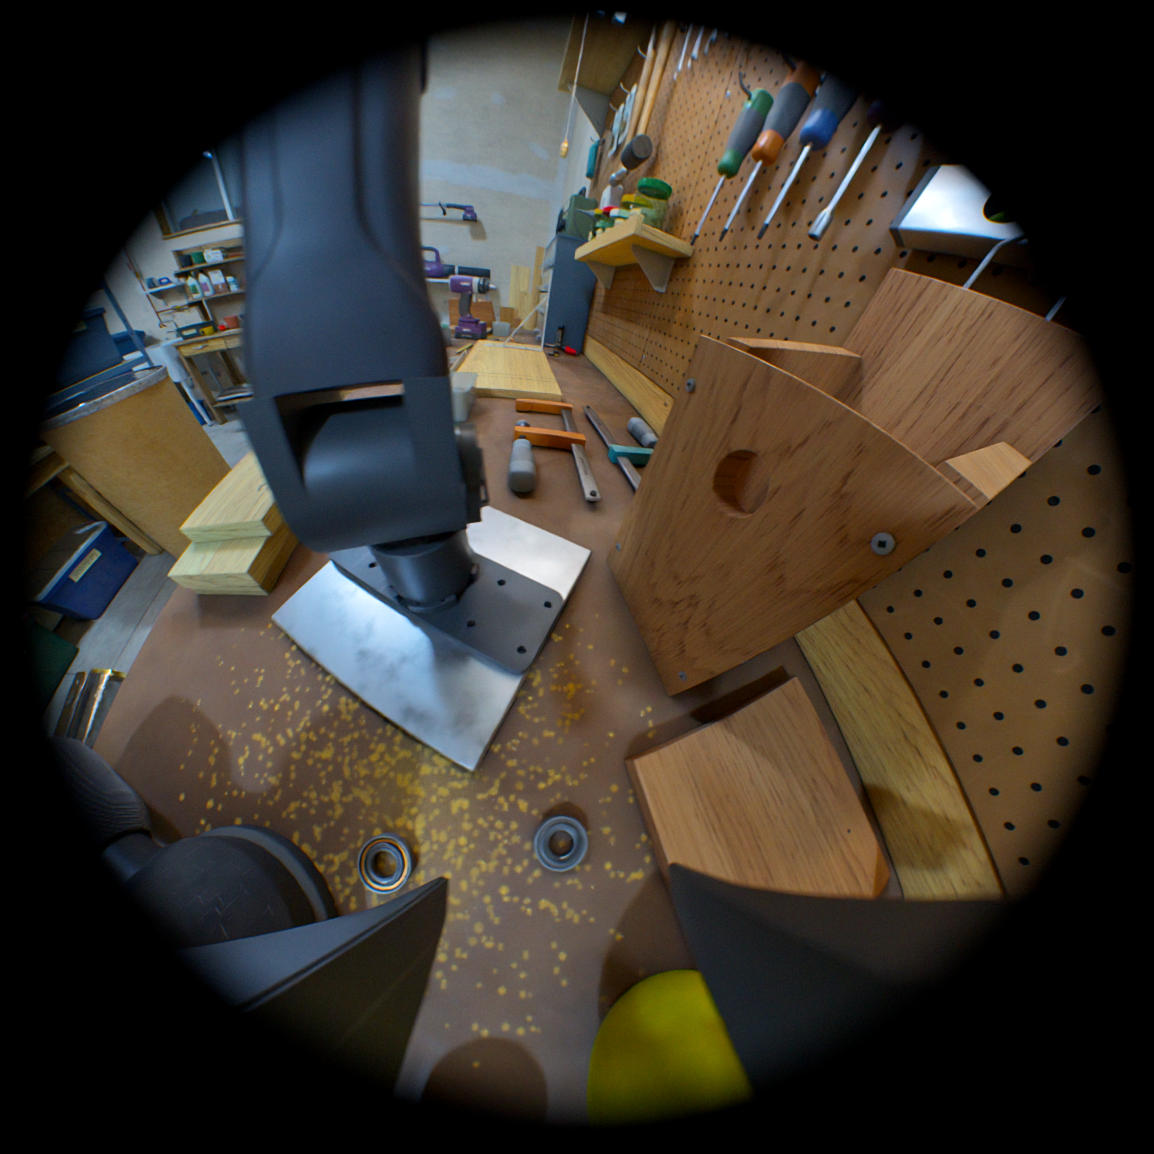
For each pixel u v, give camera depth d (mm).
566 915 97
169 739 84
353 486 73
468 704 151
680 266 346
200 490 745
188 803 72
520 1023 58
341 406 71
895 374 104
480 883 101
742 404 102
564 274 722
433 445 78
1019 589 76
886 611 160
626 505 327
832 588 80
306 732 122
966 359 68
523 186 1283
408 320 56
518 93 734
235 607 150
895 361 101
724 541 127
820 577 84
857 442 64
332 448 67
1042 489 62
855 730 176
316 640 148
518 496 297
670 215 333
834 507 76
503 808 128
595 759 155
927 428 97
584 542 273
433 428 74
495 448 354
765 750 156
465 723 144
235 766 95
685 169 261
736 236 228
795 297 190
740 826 124
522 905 97
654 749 154
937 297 68
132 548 776
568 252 663
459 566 164
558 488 321
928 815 104
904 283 79
